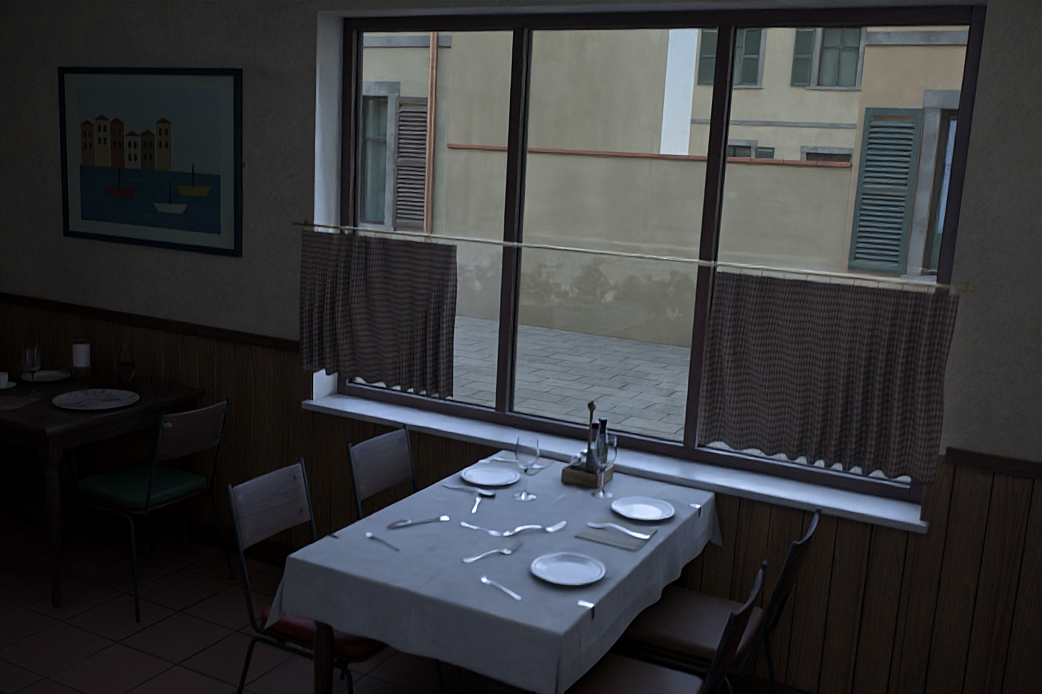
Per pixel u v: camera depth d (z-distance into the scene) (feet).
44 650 11.732
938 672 10.326
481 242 11.903
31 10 15.170
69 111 15.040
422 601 8.097
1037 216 9.317
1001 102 9.321
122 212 14.823
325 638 8.897
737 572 11.192
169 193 14.329
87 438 12.836
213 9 13.527
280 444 14.085
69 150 15.160
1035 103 9.194
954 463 9.902
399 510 9.963
